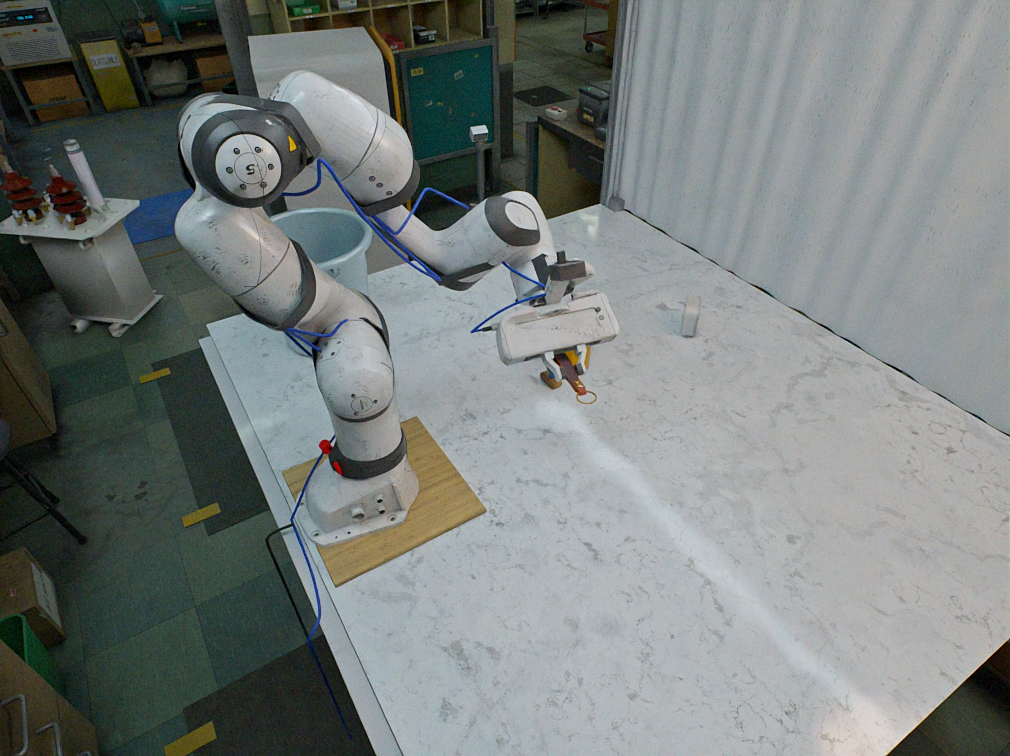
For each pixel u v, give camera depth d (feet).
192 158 2.281
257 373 4.843
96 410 8.575
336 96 2.524
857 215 4.655
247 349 5.067
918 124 4.092
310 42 8.825
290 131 2.390
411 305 5.511
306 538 3.718
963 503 3.868
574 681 3.086
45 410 7.805
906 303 4.564
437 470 4.054
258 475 4.095
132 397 8.764
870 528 3.738
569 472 4.079
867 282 4.779
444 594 3.440
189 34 18.708
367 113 2.608
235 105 2.364
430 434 4.298
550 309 3.329
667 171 6.134
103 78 17.092
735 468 4.093
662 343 5.080
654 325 5.262
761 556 3.601
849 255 4.831
